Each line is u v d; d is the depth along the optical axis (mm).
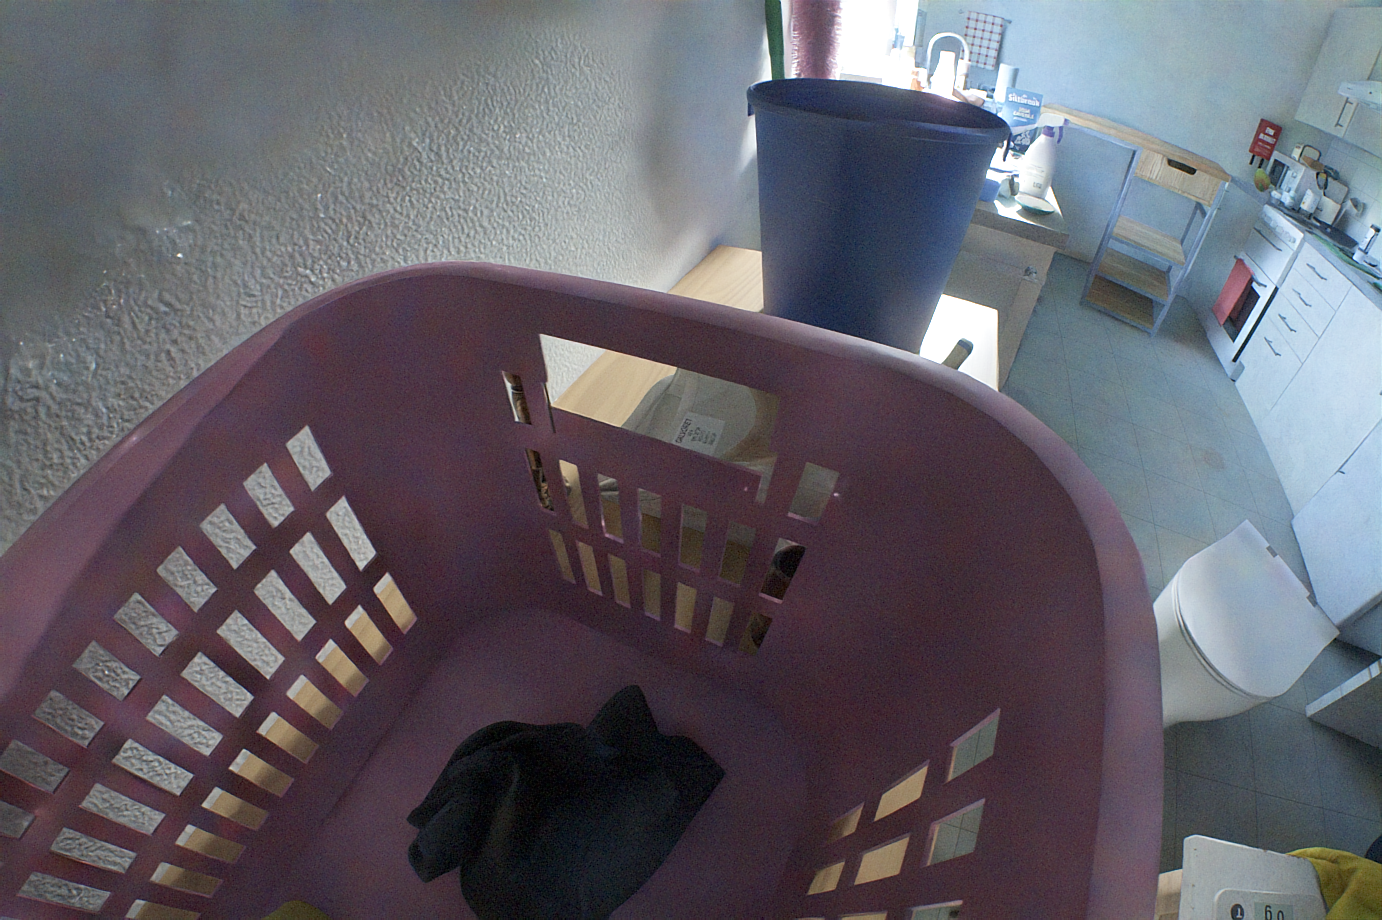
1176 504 1621
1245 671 747
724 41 607
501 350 253
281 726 311
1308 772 914
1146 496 1651
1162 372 2211
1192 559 935
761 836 277
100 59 119
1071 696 111
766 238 547
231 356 199
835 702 277
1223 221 2334
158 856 171
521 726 282
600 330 221
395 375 265
